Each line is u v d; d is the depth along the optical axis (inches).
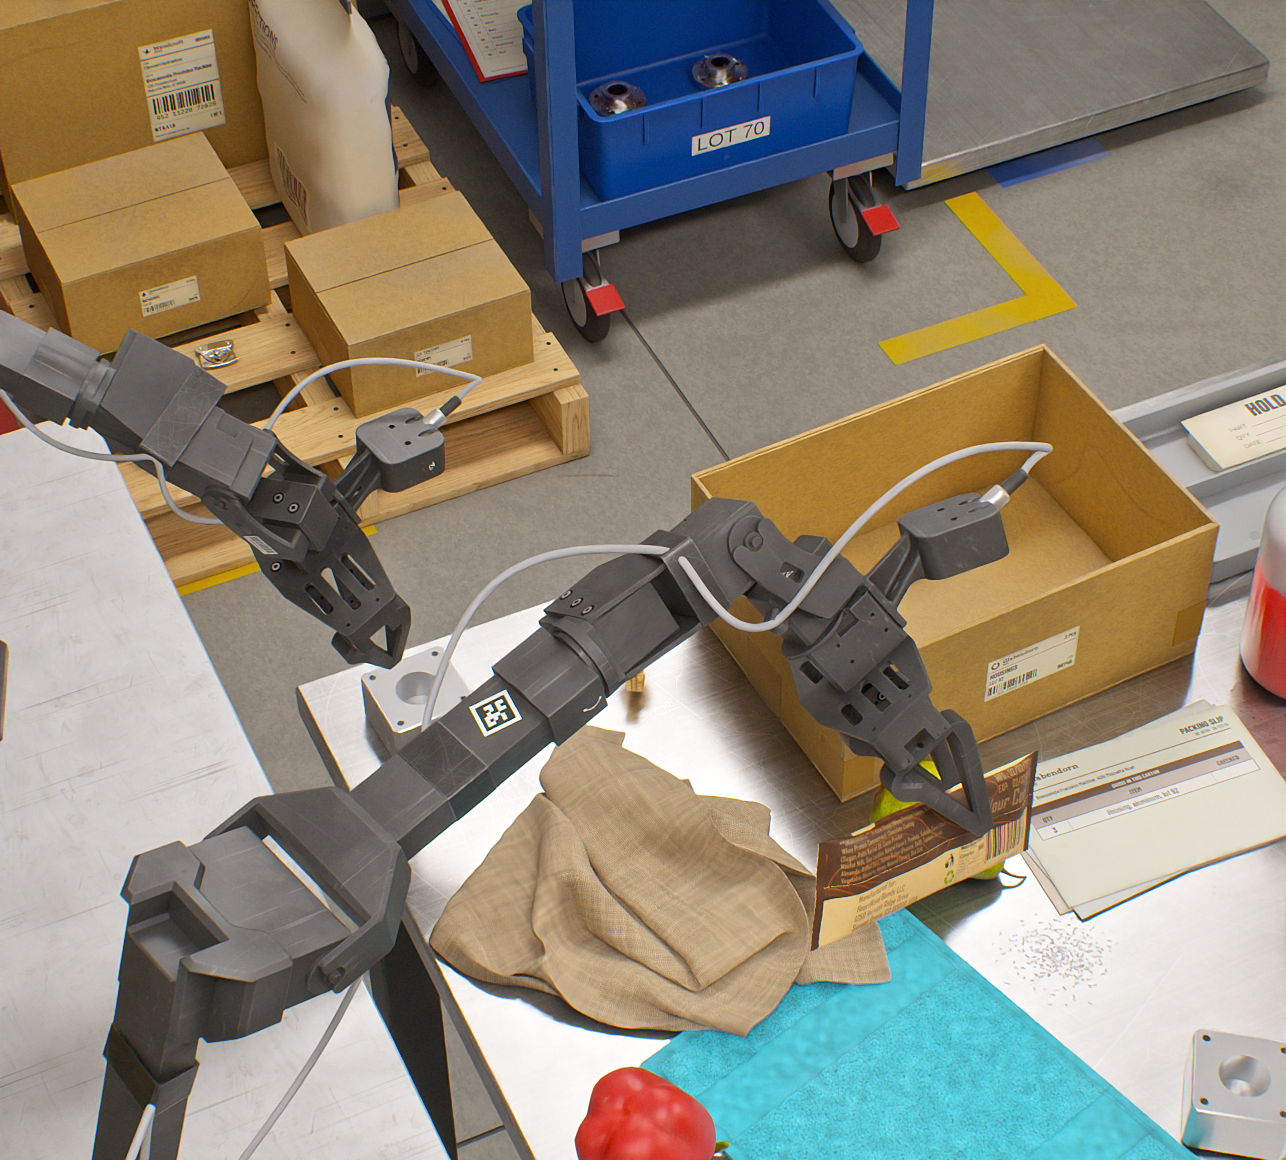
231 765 73.82
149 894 49.36
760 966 68.93
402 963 82.99
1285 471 82.19
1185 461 82.53
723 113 134.73
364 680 74.55
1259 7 162.78
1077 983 69.01
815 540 55.01
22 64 134.81
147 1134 50.06
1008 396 79.40
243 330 134.89
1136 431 82.92
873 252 143.52
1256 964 69.38
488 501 132.91
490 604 127.92
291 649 125.96
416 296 129.34
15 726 74.88
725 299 143.74
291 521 65.79
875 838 54.68
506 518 132.05
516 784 73.85
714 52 144.86
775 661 74.10
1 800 73.00
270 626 127.02
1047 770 73.89
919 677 53.67
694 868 71.23
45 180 135.39
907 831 55.46
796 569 54.58
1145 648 75.71
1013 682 73.53
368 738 75.07
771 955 69.28
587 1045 67.78
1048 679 74.31
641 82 142.96
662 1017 68.20
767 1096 66.47
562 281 135.67
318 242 132.33
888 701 57.38
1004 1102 66.30
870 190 142.82
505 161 138.02
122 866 71.37
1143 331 141.62
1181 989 68.85
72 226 132.74
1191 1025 68.07
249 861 50.86
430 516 132.19
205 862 50.56
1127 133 153.91
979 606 78.29
